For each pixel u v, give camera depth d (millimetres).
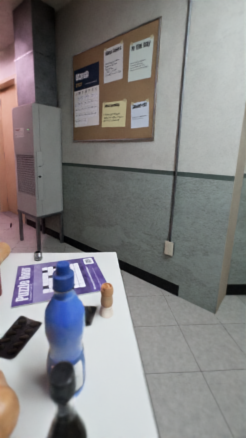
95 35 1926
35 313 533
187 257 1623
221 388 1055
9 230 3059
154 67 1581
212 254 1495
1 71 3219
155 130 1658
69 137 2360
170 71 1518
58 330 313
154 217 1771
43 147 2284
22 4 2096
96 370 397
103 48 1871
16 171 2534
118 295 607
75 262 773
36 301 567
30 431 309
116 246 2105
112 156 1984
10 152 3646
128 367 404
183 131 1515
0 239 2743
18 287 623
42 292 604
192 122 1465
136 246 1938
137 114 1731
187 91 1459
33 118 2150
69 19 2117
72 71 2167
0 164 3788
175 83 1506
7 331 475
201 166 1465
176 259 1687
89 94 2055
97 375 389
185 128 1502
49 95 2287
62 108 2374
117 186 1993
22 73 2267
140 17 1615
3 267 738
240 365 1172
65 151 2440
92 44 1963
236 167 1334
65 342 318
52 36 2212
